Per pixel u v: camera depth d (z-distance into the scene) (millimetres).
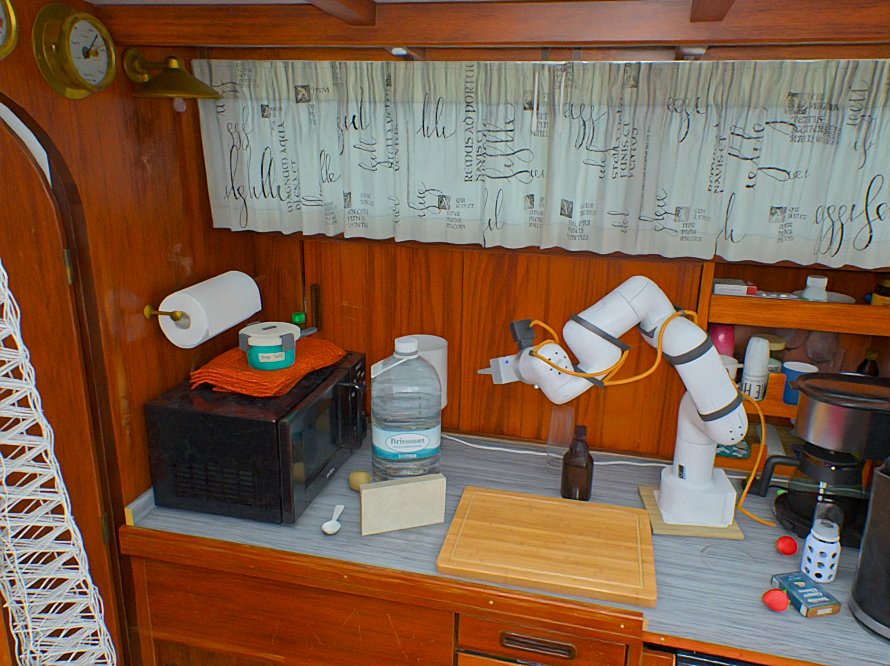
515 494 1574
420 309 1845
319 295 1899
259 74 1485
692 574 1351
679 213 1362
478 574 1314
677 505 1497
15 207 1272
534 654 1316
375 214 1510
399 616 1377
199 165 1615
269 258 1887
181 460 1477
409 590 1324
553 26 1094
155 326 1510
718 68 1270
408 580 1318
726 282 1666
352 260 1852
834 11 1004
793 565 1387
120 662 1567
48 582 1507
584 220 1422
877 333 1578
